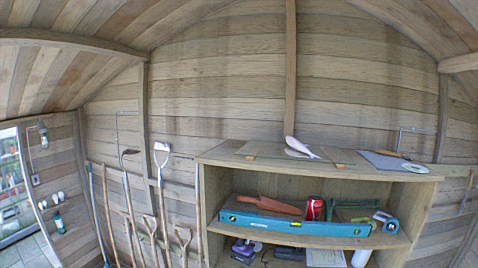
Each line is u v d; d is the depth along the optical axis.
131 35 0.806
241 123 0.964
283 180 0.888
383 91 0.737
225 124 0.989
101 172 1.390
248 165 0.567
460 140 0.595
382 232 0.565
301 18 0.789
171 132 1.094
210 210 0.701
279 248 0.827
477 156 0.530
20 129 0.759
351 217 0.704
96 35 0.656
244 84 0.926
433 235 0.707
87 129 1.366
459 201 0.612
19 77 0.475
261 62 0.883
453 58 0.443
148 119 1.130
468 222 0.565
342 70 0.782
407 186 0.595
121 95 1.173
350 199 0.807
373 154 0.678
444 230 0.670
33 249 1.184
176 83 1.032
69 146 1.289
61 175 1.198
